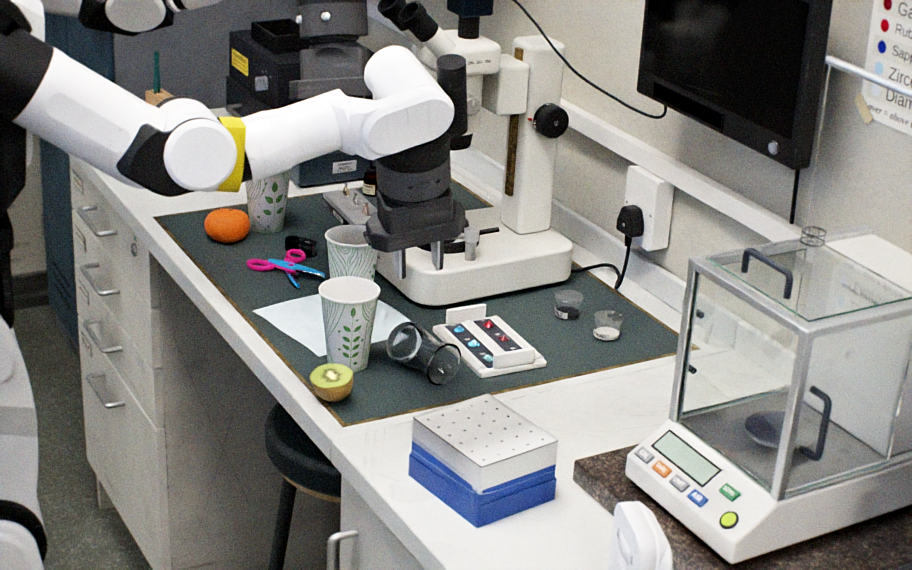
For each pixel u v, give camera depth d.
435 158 1.714
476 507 1.629
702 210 2.120
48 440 3.391
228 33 3.138
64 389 3.617
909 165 1.742
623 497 1.657
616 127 2.277
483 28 2.586
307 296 2.165
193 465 2.628
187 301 2.494
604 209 2.343
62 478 3.247
